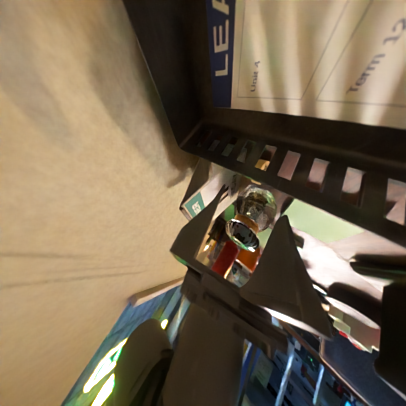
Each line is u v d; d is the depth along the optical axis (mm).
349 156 78
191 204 142
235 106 111
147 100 110
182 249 69
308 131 87
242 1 63
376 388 307
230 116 125
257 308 97
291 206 148
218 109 128
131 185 135
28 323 101
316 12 51
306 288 65
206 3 73
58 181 82
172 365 68
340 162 79
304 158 89
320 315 58
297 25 57
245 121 117
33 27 52
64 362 156
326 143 84
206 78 112
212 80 108
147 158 138
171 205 222
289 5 54
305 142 93
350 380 362
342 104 65
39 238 85
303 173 84
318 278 252
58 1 54
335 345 438
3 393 105
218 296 59
